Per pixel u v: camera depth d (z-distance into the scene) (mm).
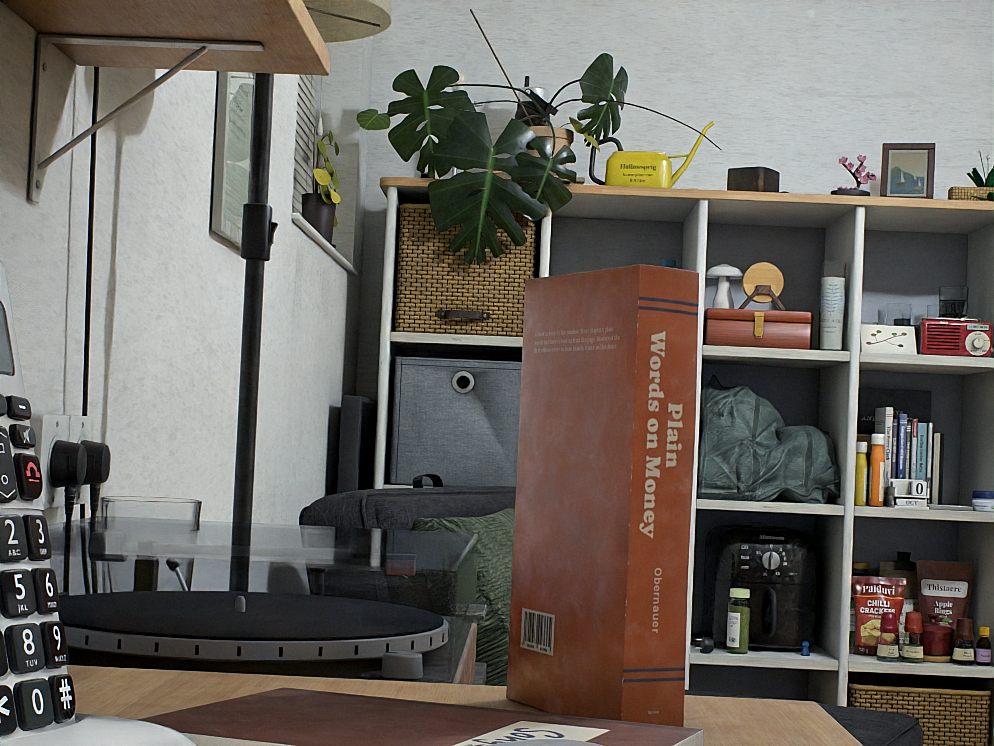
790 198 3799
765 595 3883
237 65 1562
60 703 554
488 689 911
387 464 3915
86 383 1611
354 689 890
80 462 1474
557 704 832
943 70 4233
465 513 3136
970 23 4236
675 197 3808
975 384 4065
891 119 4232
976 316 4084
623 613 783
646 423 788
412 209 3843
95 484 1563
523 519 874
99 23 1421
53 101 1529
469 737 682
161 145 1967
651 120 4245
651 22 4255
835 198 3797
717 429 3833
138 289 1886
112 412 1793
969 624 3797
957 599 3960
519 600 873
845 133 4233
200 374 2256
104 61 1570
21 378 585
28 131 1459
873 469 3810
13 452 564
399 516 2897
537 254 4218
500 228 3840
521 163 3768
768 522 4179
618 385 799
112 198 1754
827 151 4232
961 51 4234
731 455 3793
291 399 3113
